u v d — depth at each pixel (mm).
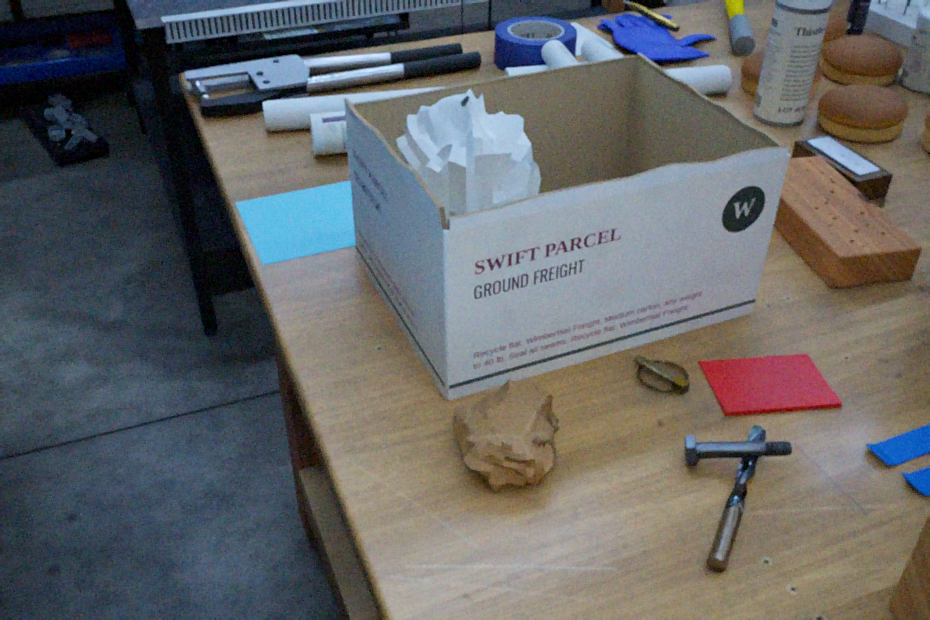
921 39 1258
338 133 1101
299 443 1619
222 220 2327
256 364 2230
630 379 795
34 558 1764
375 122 868
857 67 1285
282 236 979
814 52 1146
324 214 1016
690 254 793
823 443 733
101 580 1724
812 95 1266
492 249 700
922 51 1262
